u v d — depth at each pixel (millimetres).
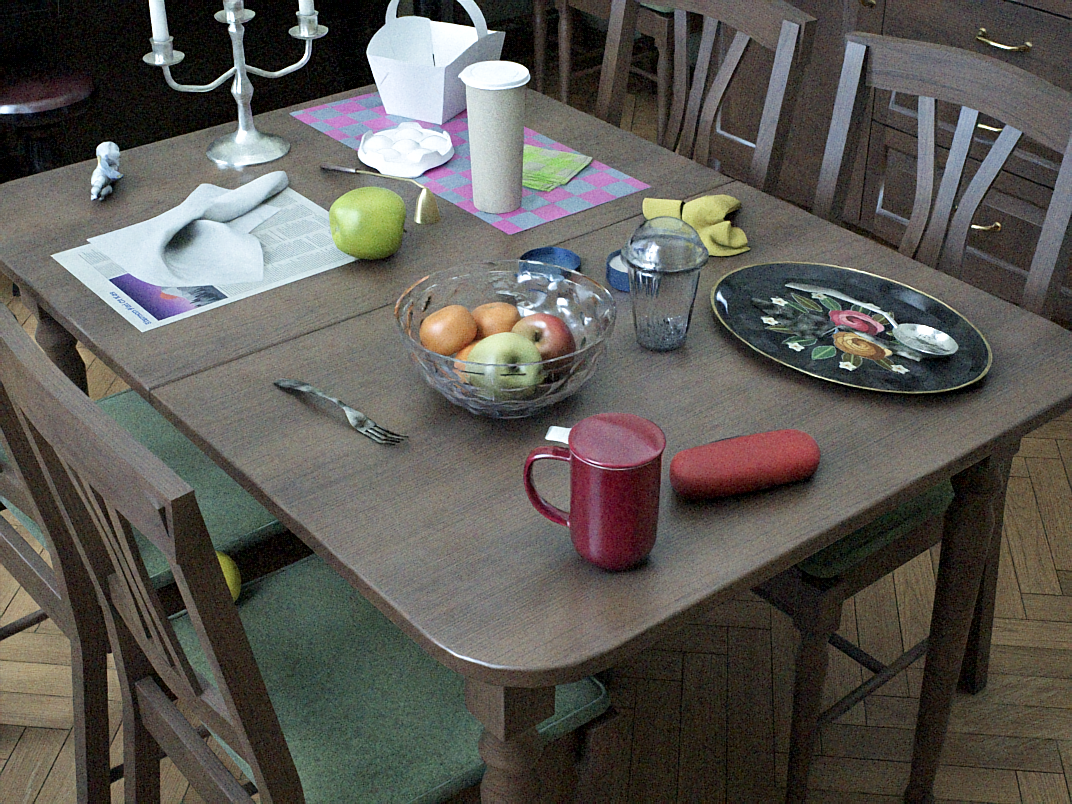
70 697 2395
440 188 2190
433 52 2529
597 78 4707
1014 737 2321
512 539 1495
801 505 1543
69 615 1871
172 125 3792
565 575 1448
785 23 2254
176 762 1746
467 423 1671
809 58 2271
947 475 1616
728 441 1568
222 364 1782
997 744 2309
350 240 1952
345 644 1783
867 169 3516
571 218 2108
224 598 1320
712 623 2546
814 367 1765
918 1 3247
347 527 1512
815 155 3630
